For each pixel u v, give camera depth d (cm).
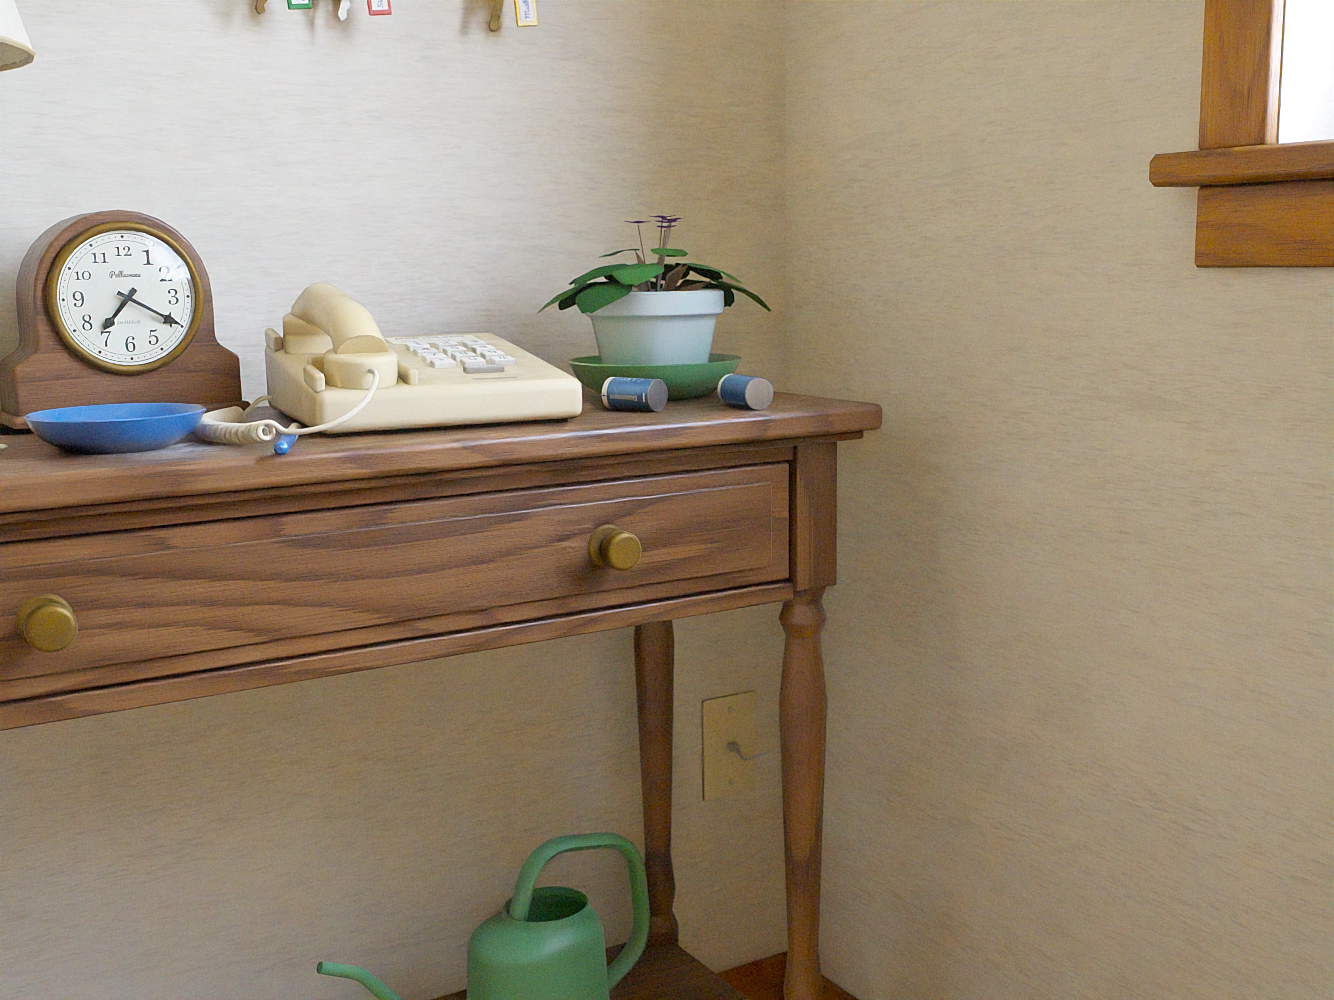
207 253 123.1
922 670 141.8
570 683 147.6
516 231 137.6
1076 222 119.1
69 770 123.1
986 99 126.4
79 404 108.1
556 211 139.5
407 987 142.8
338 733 135.3
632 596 112.5
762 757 162.0
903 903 148.2
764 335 154.2
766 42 149.2
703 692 156.5
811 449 118.9
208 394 113.6
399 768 139.0
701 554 115.0
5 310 115.6
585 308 119.6
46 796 122.4
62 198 116.6
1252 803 110.0
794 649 122.7
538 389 106.8
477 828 144.4
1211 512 110.5
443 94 132.0
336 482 96.9
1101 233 116.9
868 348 143.9
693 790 157.6
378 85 128.7
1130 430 116.5
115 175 118.4
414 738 139.4
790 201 152.5
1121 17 113.0
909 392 139.2
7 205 114.6
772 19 149.2
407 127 130.7
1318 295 100.9
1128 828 121.0
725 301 134.0
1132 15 112.1
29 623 86.8
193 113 120.9
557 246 140.1
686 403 121.7
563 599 109.4
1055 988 130.4
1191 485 111.9
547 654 145.8
